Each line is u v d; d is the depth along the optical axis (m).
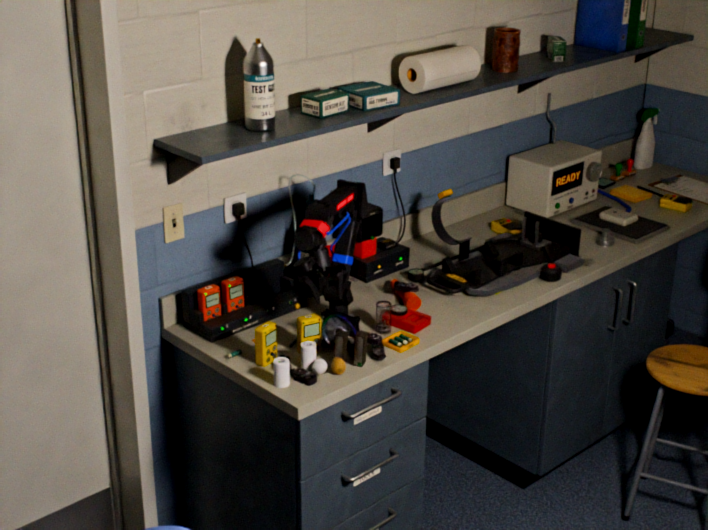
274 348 3.089
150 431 3.392
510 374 3.911
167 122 3.096
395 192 3.878
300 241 2.990
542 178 4.131
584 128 4.604
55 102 3.001
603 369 4.025
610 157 4.782
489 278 3.568
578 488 4.036
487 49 3.995
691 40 4.533
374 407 3.059
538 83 4.122
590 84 4.535
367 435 3.143
